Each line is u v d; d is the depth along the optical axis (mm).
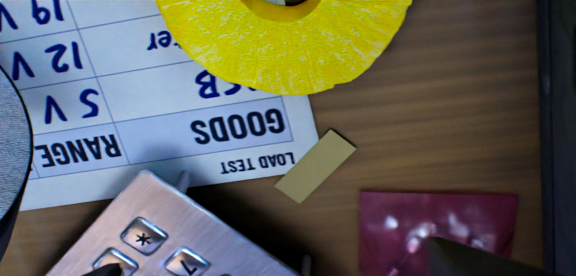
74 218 330
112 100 299
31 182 321
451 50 279
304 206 317
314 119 297
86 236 310
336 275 333
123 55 289
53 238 336
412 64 283
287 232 324
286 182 311
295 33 268
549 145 259
